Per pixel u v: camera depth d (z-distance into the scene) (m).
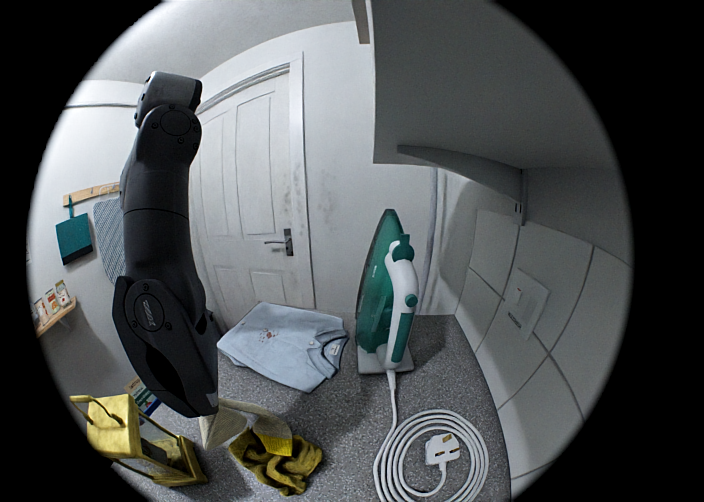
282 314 0.456
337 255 0.804
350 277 0.827
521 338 0.139
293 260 0.931
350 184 0.688
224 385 0.240
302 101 0.582
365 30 0.155
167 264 0.085
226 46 0.374
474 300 0.311
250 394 0.233
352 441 0.158
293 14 0.255
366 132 0.597
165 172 0.082
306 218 0.764
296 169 0.698
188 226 0.114
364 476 0.098
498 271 0.232
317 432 0.175
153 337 0.065
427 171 0.595
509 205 0.196
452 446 0.096
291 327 0.413
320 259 0.830
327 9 0.236
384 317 0.274
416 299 0.191
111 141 0.278
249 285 1.073
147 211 0.073
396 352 0.222
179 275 0.090
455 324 0.372
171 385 0.070
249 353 0.314
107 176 0.347
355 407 0.217
